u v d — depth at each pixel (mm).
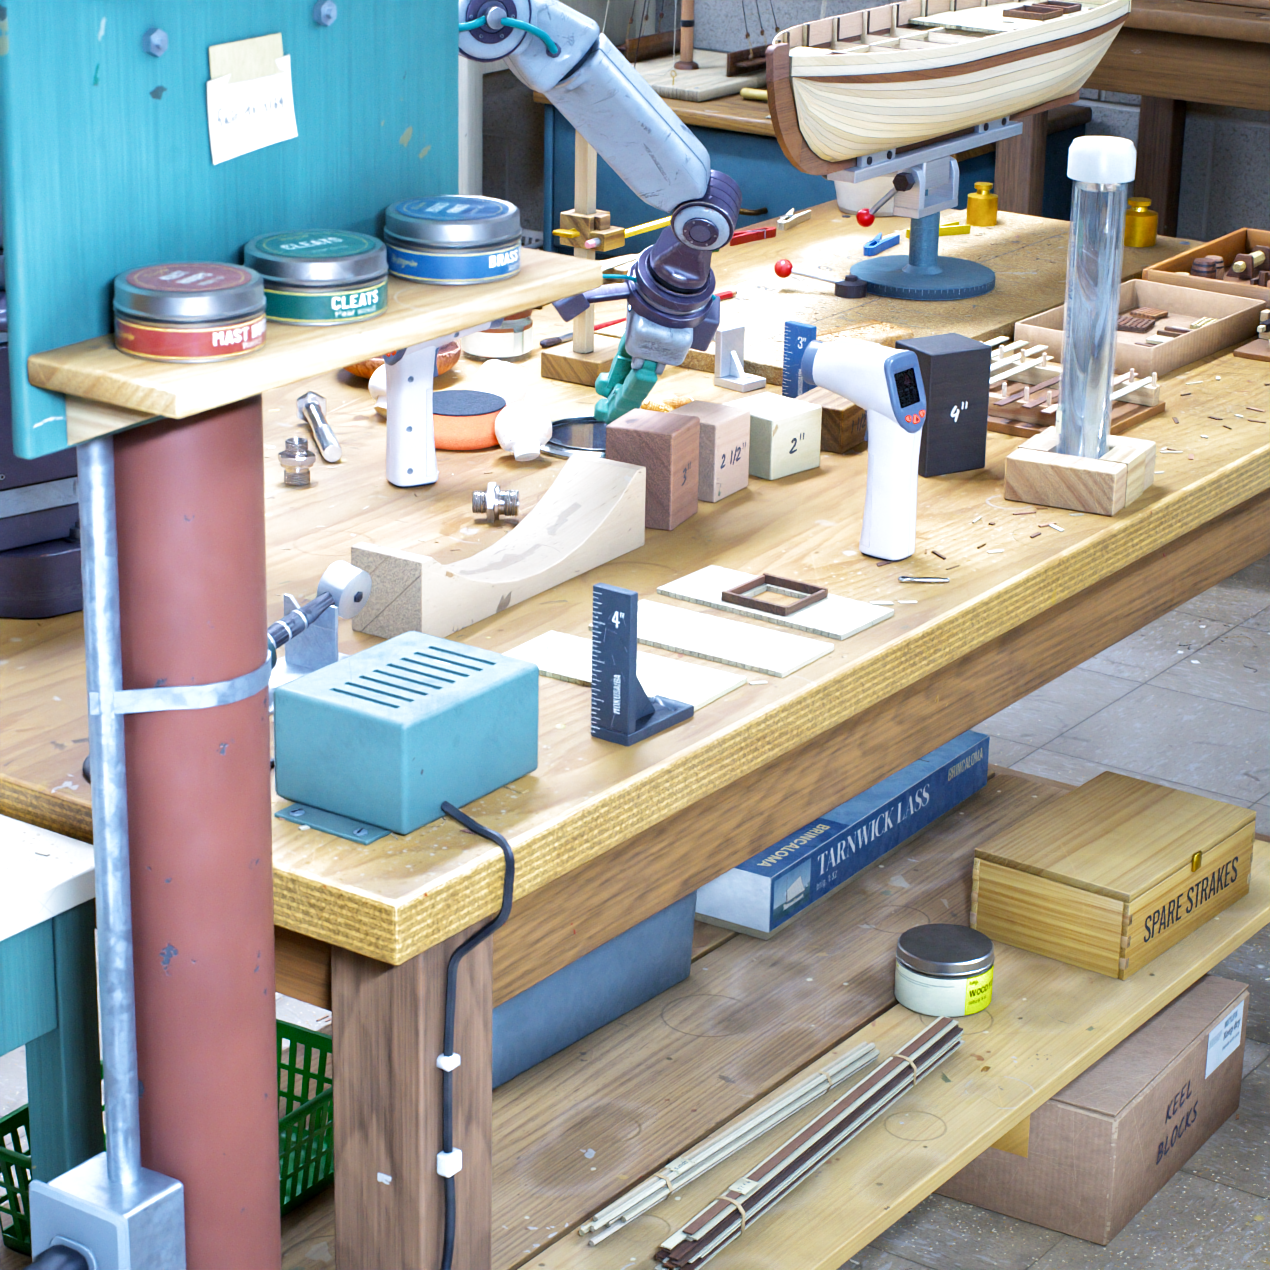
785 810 2181
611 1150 2676
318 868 1789
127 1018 1671
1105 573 2415
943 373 2503
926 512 2441
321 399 2630
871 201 3434
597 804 1891
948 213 3471
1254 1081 3288
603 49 2303
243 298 1427
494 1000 1932
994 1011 2936
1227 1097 3187
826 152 2855
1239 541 2743
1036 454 2467
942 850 3285
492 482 2400
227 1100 1704
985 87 2923
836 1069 2783
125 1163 1698
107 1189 1696
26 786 1896
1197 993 3160
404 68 1612
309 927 1788
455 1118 1900
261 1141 1730
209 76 1495
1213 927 3118
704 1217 2507
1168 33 4542
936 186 3070
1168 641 4559
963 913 3139
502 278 1584
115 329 1443
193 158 1497
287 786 1868
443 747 1835
